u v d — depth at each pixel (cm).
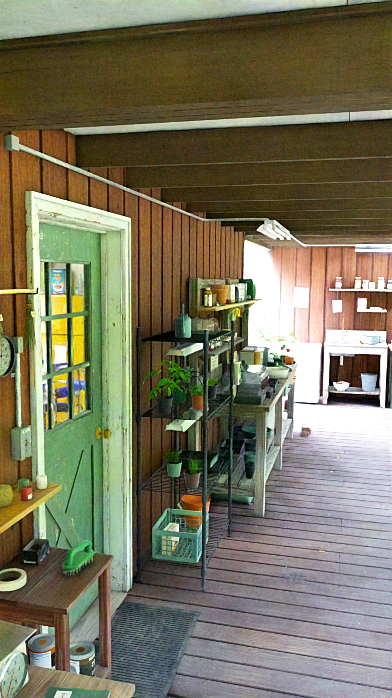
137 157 256.4
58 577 212.2
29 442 223.7
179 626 309.8
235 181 307.5
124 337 325.6
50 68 157.2
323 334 911.1
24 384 229.6
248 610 326.4
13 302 221.5
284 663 281.8
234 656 286.6
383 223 521.5
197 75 147.9
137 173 319.9
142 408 363.0
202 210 436.6
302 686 265.9
